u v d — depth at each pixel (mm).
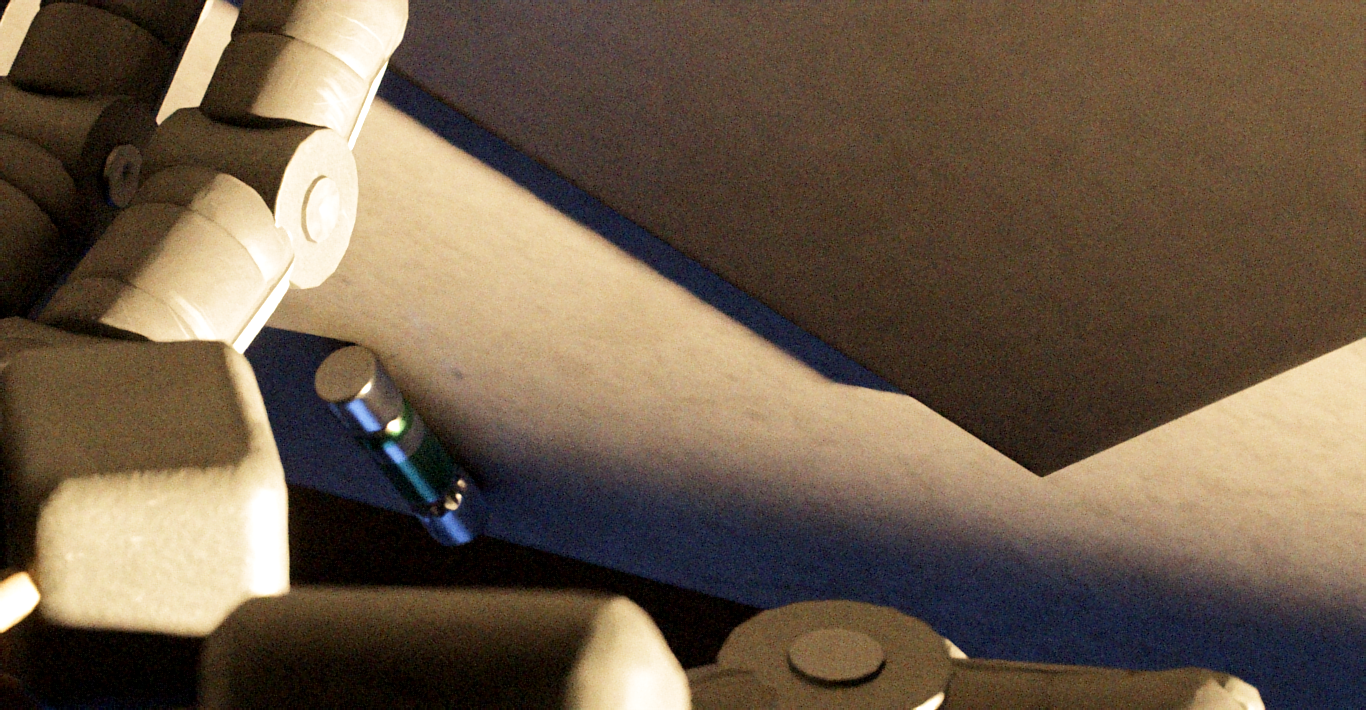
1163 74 533
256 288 382
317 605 153
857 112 574
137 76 402
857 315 630
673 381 704
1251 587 682
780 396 692
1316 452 630
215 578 261
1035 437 642
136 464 259
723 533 754
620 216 657
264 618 152
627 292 681
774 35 565
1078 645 732
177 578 260
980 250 595
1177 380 605
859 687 266
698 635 945
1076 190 568
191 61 672
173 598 261
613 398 721
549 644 151
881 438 690
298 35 393
